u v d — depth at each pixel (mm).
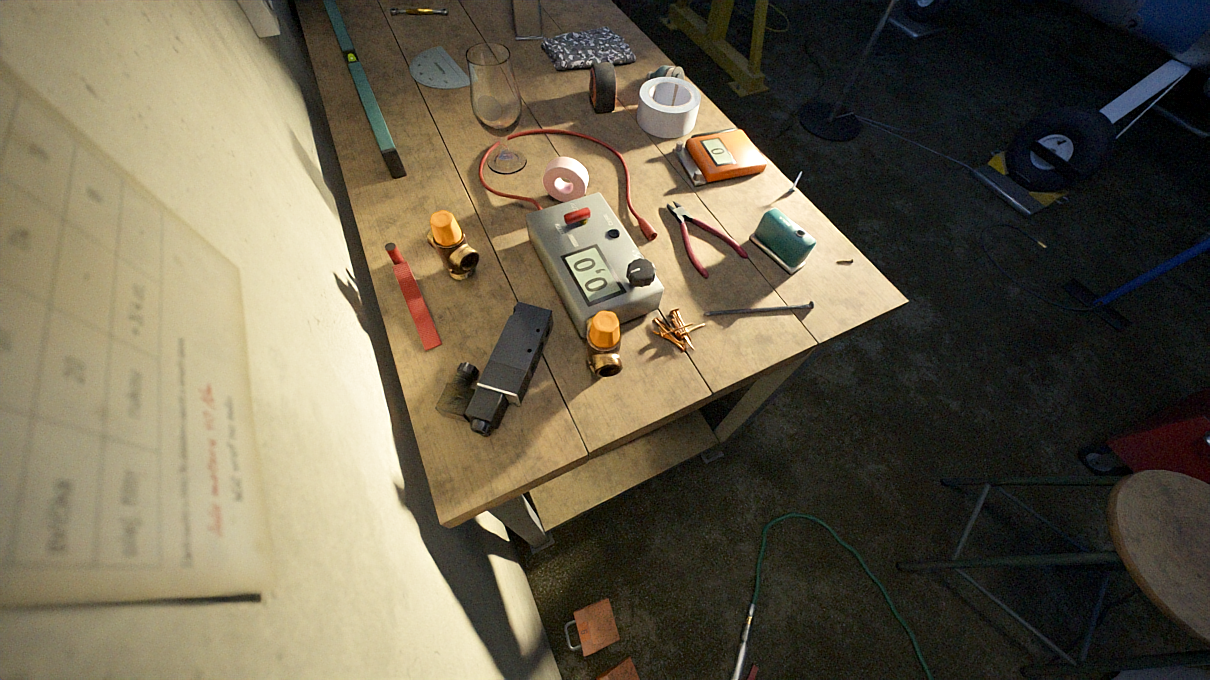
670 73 838
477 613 556
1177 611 758
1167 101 2573
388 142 681
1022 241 1980
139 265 202
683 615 1185
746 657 1144
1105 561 843
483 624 563
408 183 708
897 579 1255
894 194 2101
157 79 291
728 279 639
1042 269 1898
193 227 263
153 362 187
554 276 582
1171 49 1766
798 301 625
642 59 934
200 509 179
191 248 246
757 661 1141
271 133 497
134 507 152
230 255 294
